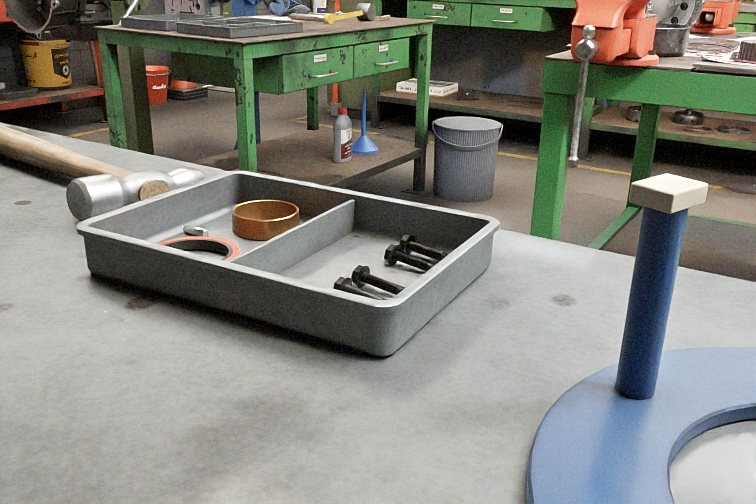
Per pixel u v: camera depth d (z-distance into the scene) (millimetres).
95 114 5137
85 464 270
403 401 313
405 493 259
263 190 522
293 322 362
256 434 289
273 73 2556
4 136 640
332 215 466
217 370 333
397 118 5280
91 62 5307
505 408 310
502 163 4172
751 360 337
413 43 5305
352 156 3353
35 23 2984
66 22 2946
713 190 3764
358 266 408
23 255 452
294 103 5720
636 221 2603
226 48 2377
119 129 2788
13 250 459
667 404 302
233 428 292
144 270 402
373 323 338
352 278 407
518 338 368
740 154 4419
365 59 2955
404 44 3188
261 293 366
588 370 341
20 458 273
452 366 341
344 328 347
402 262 436
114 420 296
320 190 499
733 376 324
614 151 4501
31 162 614
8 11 2951
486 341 364
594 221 3269
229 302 378
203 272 381
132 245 396
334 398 314
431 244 469
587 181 3867
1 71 4763
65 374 327
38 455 274
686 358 337
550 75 1733
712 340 371
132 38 2586
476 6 4344
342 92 5183
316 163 3223
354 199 488
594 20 1421
